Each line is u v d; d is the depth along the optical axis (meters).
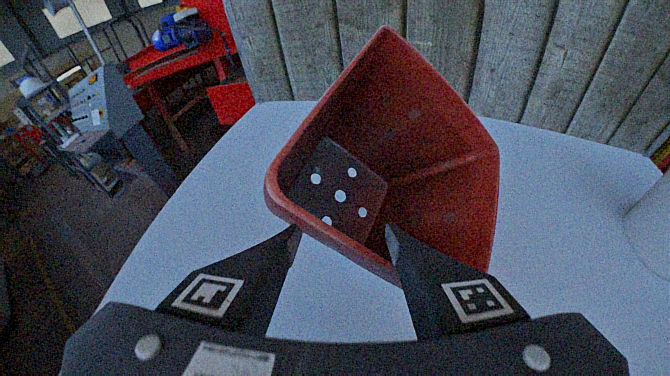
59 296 1.193
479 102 0.645
